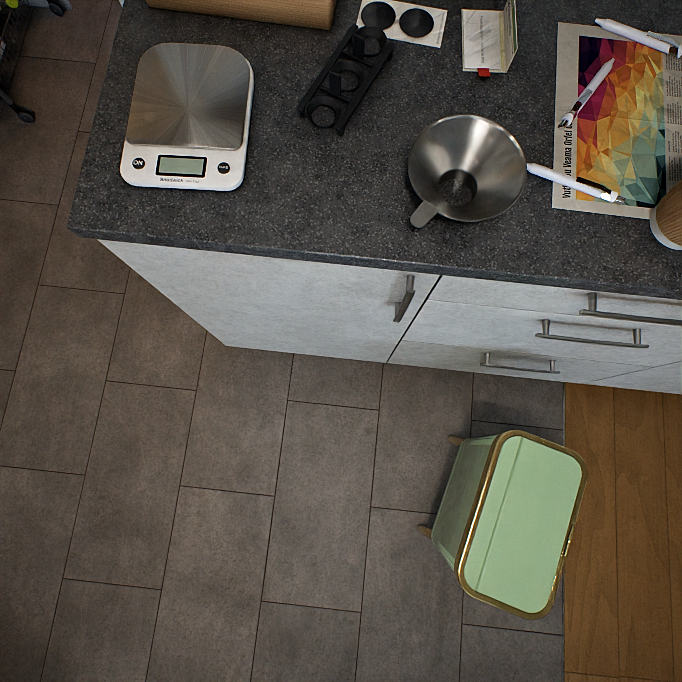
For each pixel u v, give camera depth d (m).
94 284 1.501
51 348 1.455
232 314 0.967
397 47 0.625
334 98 0.583
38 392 1.425
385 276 0.651
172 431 1.404
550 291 0.640
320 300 0.800
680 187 0.509
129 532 1.342
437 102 0.607
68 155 1.601
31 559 1.324
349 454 1.395
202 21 0.630
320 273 0.668
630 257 0.563
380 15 0.632
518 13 0.638
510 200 0.511
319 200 0.575
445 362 1.241
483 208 0.526
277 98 0.606
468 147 0.547
